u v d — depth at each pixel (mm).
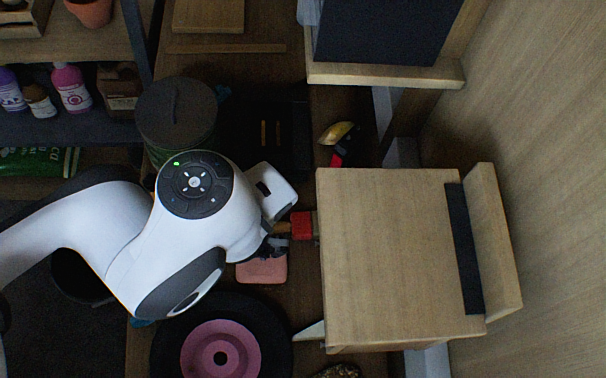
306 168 940
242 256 570
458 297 463
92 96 1449
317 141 1024
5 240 397
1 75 1271
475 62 611
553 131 443
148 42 1104
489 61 572
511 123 524
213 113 873
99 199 466
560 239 430
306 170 943
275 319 821
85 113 1452
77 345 1620
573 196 411
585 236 393
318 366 834
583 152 397
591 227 385
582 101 397
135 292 441
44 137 1401
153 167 975
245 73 1102
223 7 1164
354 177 512
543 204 460
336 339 435
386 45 598
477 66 605
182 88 892
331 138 1008
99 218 459
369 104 1183
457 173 526
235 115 978
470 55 625
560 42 426
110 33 1097
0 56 1043
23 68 1507
